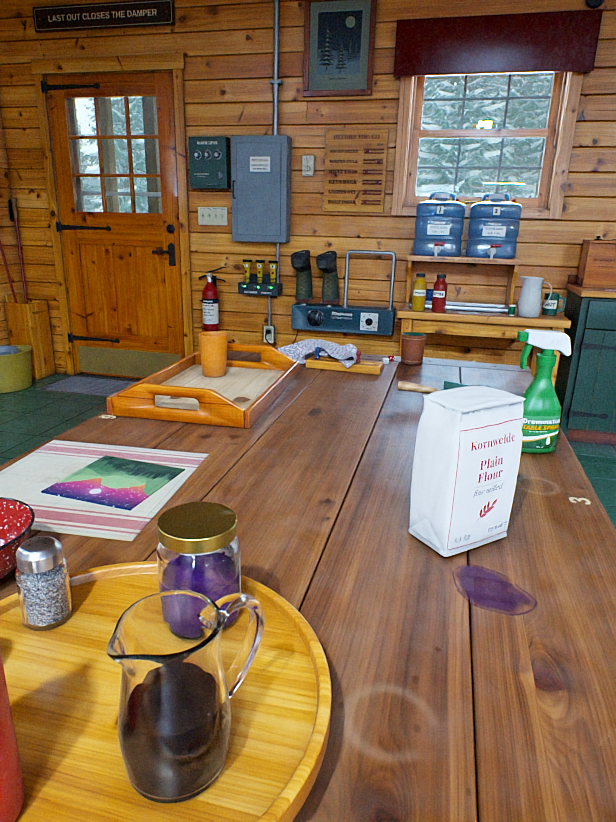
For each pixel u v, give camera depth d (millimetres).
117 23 3559
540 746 454
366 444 1083
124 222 3963
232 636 505
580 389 3158
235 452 1020
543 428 1033
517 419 705
